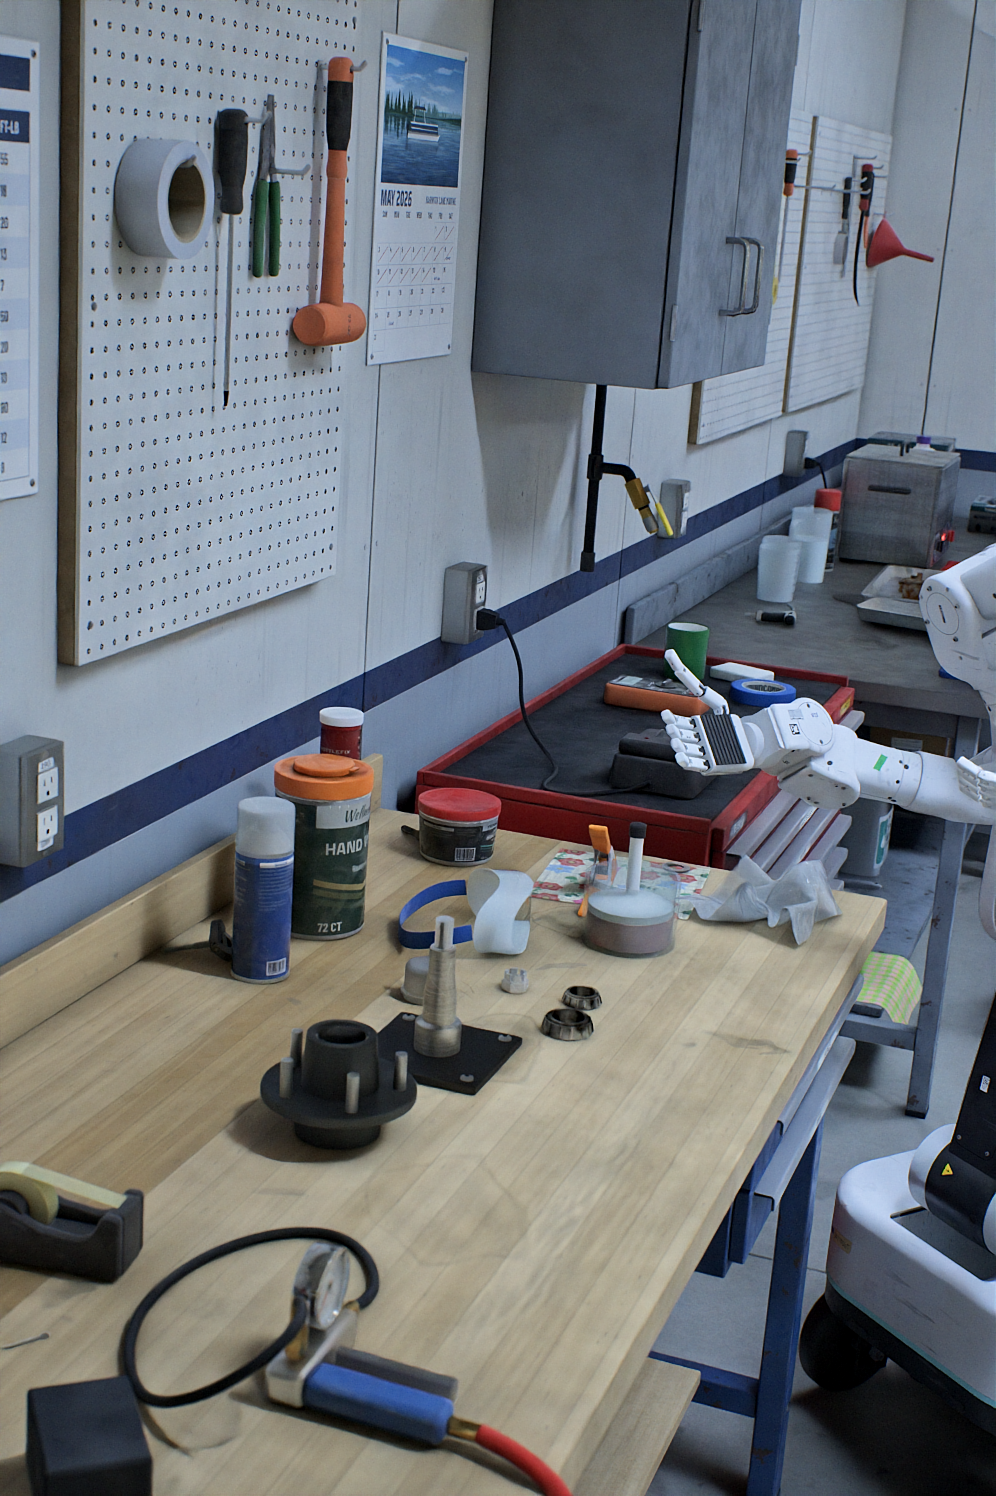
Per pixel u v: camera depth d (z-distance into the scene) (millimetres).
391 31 2561
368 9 2489
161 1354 1514
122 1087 1945
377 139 2567
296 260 2352
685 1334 3237
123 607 2101
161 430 2118
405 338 2750
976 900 5403
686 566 4437
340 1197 1764
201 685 2350
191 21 2047
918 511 5045
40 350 1929
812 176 4908
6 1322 1541
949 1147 2831
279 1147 1847
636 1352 1589
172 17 2011
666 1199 1801
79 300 1938
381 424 2727
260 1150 1839
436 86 2715
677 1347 3199
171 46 2018
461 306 2935
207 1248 1666
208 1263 1644
